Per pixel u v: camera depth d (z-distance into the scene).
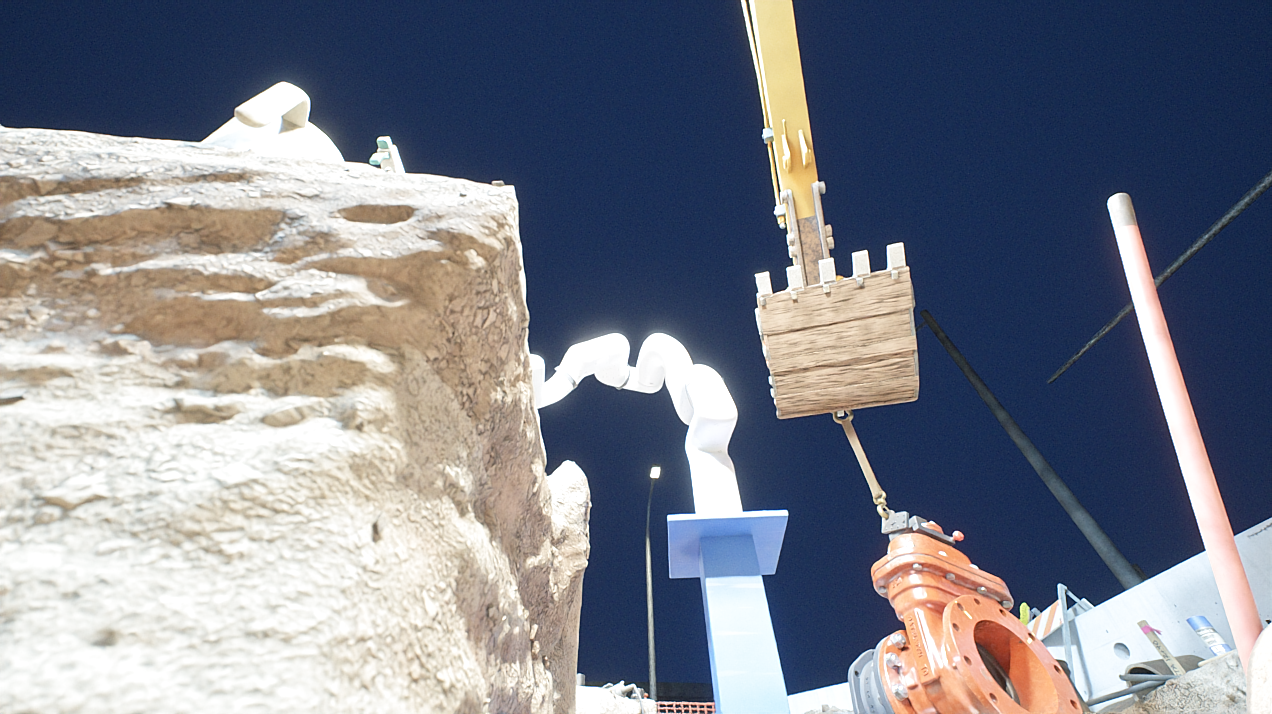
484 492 0.622
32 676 0.242
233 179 0.540
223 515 0.322
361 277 0.489
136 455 0.342
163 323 0.428
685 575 1.085
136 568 0.290
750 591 0.905
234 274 0.459
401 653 0.358
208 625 0.281
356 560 0.350
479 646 0.536
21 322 0.411
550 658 0.972
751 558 0.948
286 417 0.394
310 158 0.616
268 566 0.314
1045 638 4.590
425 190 0.605
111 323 0.421
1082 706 2.700
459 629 0.456
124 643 0.263
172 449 0.349
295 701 0.273
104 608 0.272
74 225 0.468
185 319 0.434
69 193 0.497
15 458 0.325
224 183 0.534
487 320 0.571
